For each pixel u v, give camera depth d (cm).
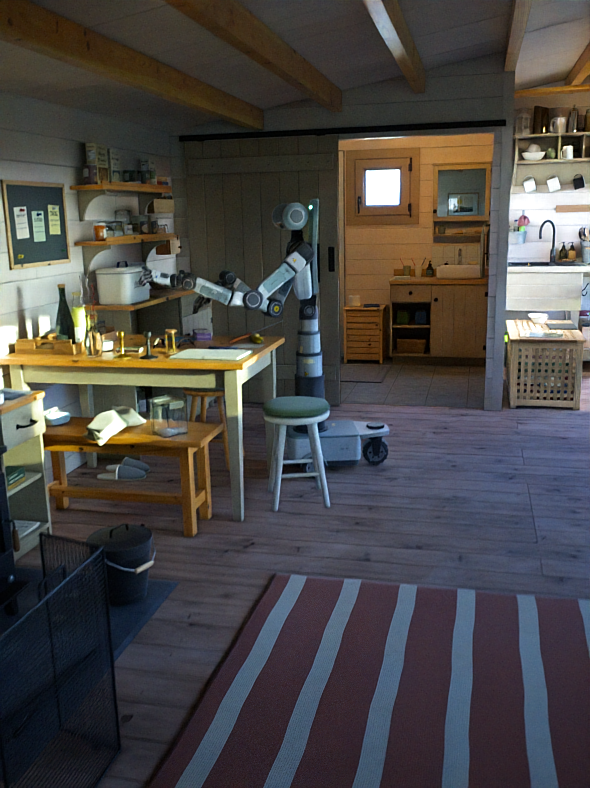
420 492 385.6
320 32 363.4
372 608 272.4
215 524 351.5
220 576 300.5
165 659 244.8
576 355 526.8
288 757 198.5
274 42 347.4
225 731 208.8
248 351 351.9
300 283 394.4
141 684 231.9
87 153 425.9
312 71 425.5
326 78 463.6
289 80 392.7
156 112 474.0
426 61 474.9
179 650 249.8
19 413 312.2
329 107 495.0
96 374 353.7
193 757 198.8
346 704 219.4
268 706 219.3
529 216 690.5
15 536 260.2
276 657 243.5
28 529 329.0
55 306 409.4
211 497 385.7
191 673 237.0
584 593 280.5
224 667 238.2
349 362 728.1
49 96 386.0
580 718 211.0
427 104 505.2
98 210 452.2
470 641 250.0
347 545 325.9
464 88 497.9
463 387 613.5
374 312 705.8
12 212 367.8
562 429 490.3
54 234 404.7
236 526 348.7
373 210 717.2
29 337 387.4
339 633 256.6
